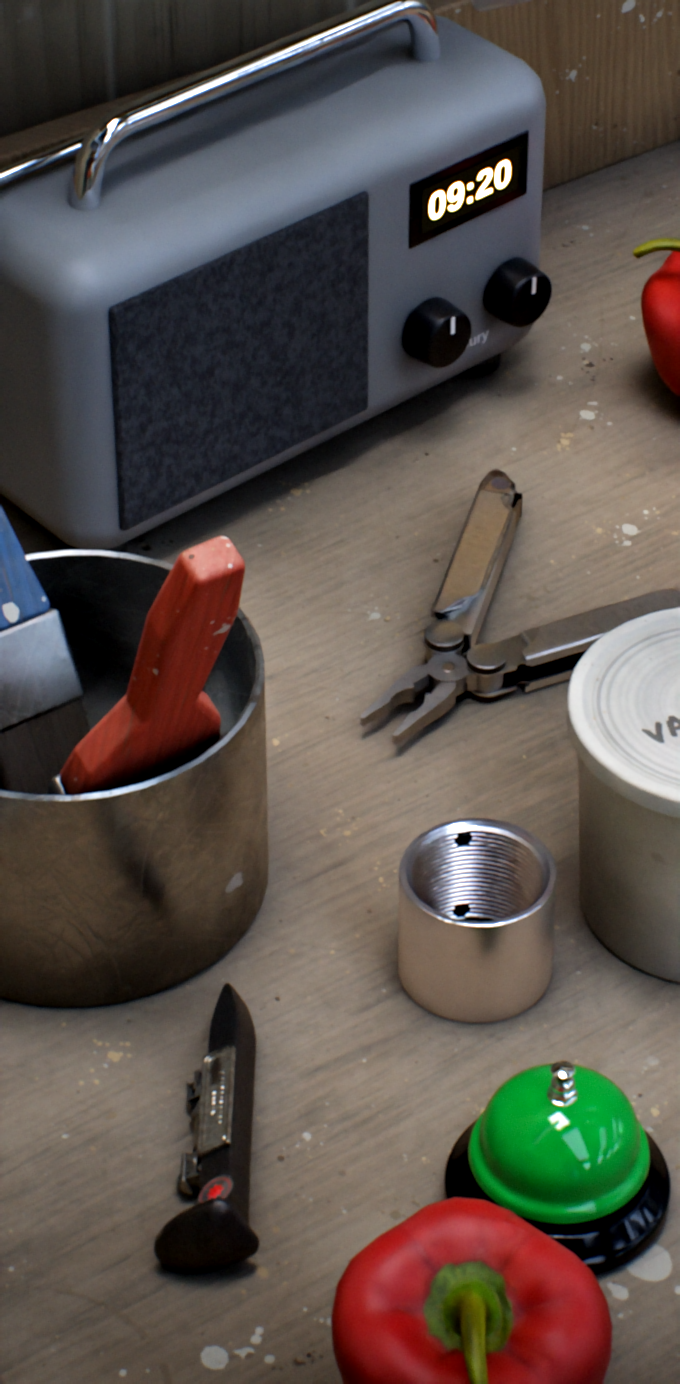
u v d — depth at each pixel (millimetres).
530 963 1175
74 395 1312
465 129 1392
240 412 1371
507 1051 1172
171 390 1336
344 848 1253
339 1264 1096
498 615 1364
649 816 1153
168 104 1317
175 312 1316
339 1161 1131
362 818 1266
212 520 1410
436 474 1439
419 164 1379
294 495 1425
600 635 1326
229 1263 1087
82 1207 1113
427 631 1326
